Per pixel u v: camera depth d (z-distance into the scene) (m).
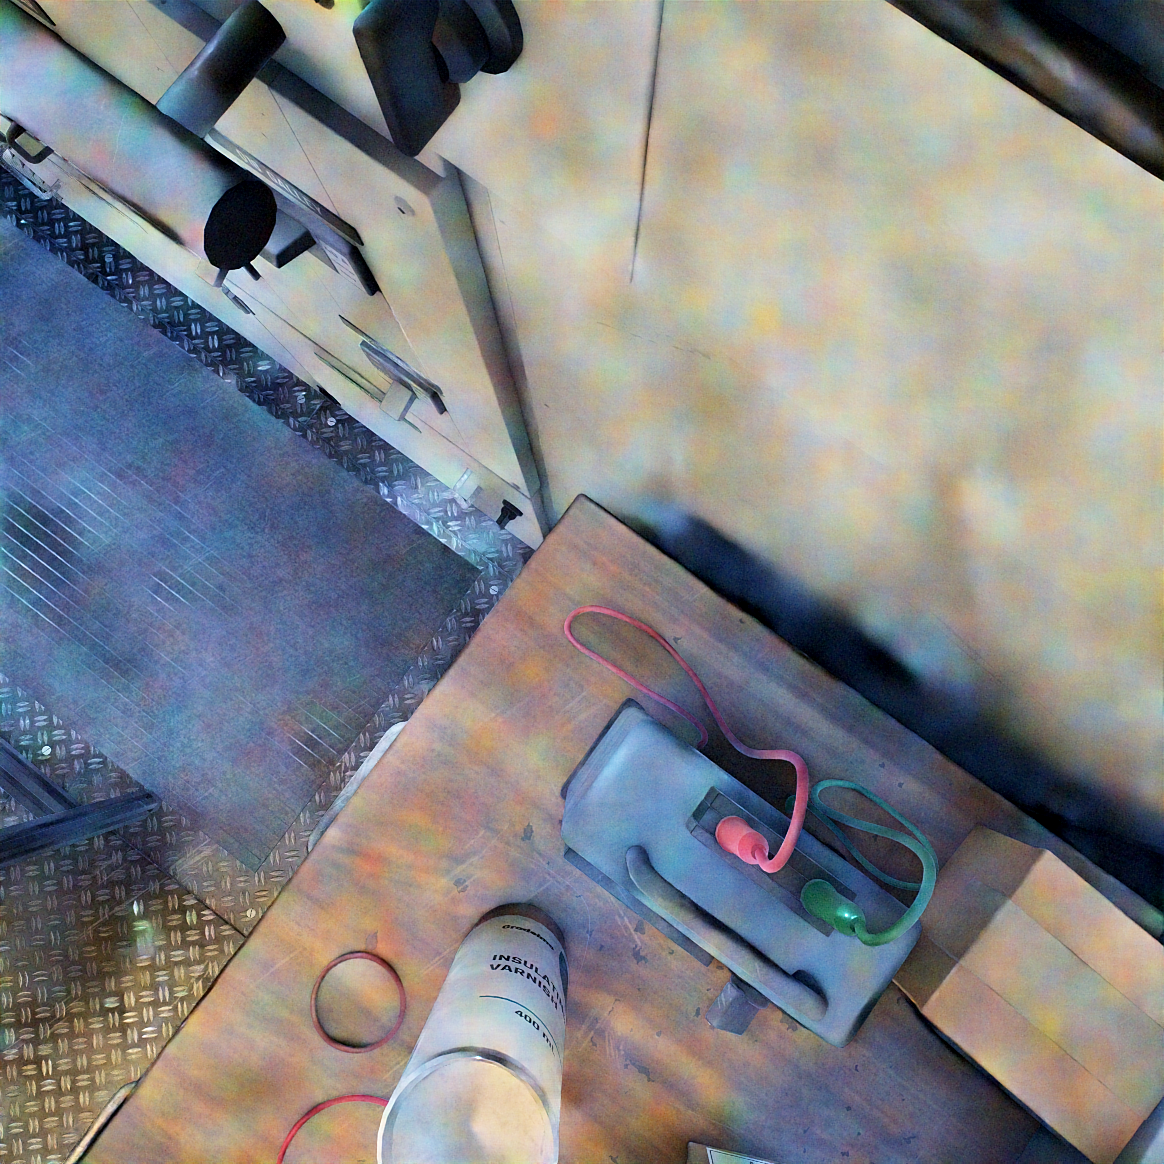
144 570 1.396
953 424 0.195
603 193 0.207
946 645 0.426
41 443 1.421
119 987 1.327
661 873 0.356
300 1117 0.477
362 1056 0.481
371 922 0.489
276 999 0.484
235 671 1.378
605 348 0.369
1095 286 0.132
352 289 0.505
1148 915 0.487
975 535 0.292
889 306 0.171
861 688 0.678
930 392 0.190
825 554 0.424
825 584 0.474
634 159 0.185
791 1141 0.474
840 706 0.502
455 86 0.182
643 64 0.155
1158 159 0.104
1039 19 0.103
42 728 1.373
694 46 0.143
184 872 1.346
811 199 0.158
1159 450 0.156
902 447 0.221
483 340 0.430
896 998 0.483
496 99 0.200
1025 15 0.103
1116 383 0.148
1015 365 0.162
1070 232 0.126
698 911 0.317
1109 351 0.143
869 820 0.494
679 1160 0.474
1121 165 0.112
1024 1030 0.410
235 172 0.250
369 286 0.452
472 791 0.497
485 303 0.401
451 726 0.501
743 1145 0.474
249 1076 0.480
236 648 1.381
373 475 1.425
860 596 0.449
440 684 0.505
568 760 0.499
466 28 0.165
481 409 0.575
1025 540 0.222
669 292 0.230
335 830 0.495
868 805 0.495
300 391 1.435
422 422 0.835
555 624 0.508
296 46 0.272
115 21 0.346
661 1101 0.477
